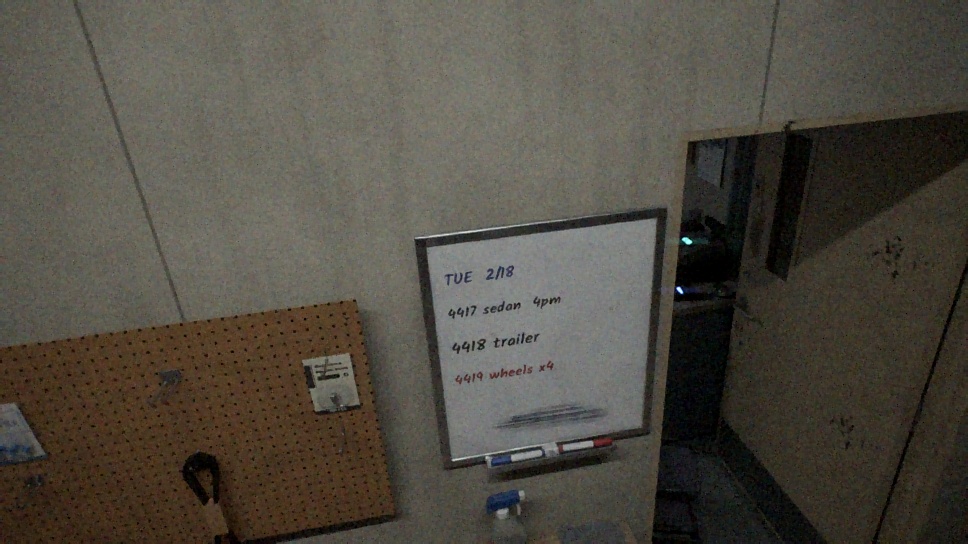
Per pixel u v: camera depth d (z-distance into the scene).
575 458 1.433
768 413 2.601
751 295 2.610
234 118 1.025
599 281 1.284
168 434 1.214
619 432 1.481
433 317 1.245
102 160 1.017
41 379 1.114
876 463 2.004
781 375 2.469
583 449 1.455
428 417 1.379
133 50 0.954
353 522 1.481
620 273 1.284
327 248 1.157
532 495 1.550
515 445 1.446
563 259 1.244
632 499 1.624
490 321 1.279
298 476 1.320
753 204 2.504
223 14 0.954
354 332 1.187
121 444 1.205
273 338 1.161
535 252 1.226
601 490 1.587
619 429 1.484
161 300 1.144
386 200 1.135
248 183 1.077
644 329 1.361
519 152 1.140
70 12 0.917
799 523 2.481
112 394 1.153
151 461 1.235
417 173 1.123
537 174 1.166
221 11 0.952
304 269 1.167
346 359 1.196
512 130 1.119
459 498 1.509
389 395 1.333
